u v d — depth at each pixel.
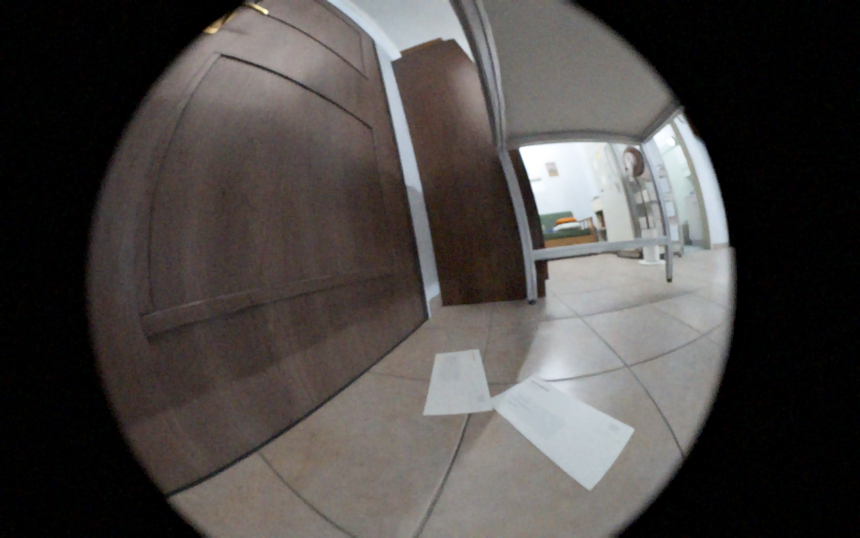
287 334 0.275
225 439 0.125
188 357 0.121
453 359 0.427
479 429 0.206
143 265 0.068
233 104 0.140
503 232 0.793
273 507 0.075
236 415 0.158
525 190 0.708
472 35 0.146
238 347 0.194
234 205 0.198
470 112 0.722
